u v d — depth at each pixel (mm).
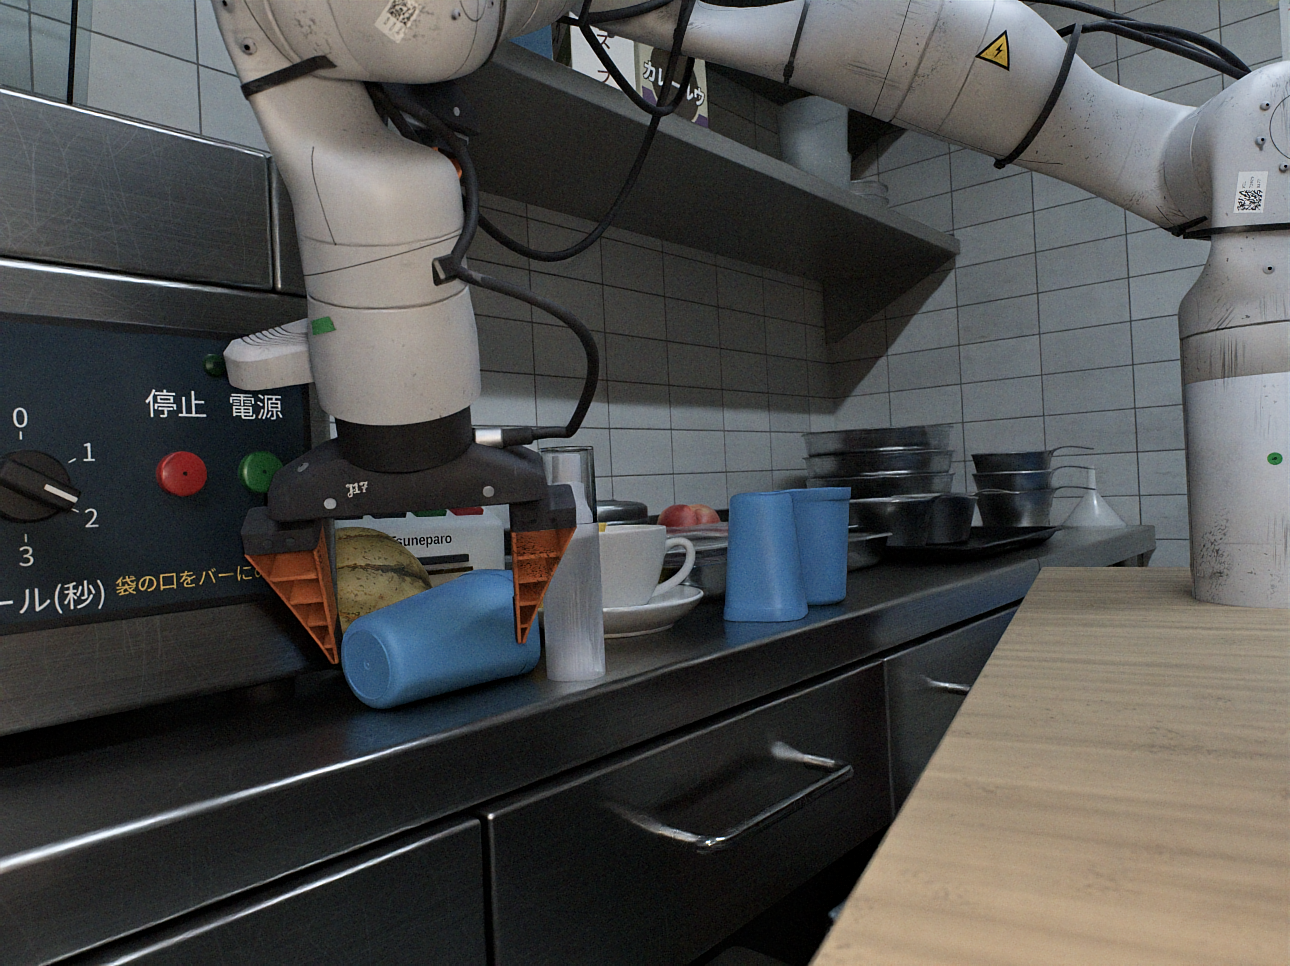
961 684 818
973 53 542
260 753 394
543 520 455
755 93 1725
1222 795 243
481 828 428
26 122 393
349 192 345
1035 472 1363
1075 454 1585
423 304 374
